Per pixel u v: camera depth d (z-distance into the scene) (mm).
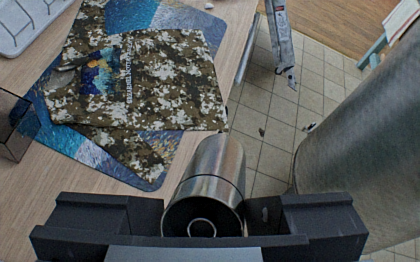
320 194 98
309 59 2362
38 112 487
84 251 76
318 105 2079
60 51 579
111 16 674
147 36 665
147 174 485
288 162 1720
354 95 1029
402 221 840
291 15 2677
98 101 535
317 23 2747
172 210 172
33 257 362
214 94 630
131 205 99
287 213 92
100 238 76
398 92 778
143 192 471
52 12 627
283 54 1681
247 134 1751
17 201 398
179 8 762
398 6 1957
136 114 542
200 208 169
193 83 626
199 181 169
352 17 3094
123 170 478
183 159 526
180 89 607
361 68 2510
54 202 417
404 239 928
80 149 475
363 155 889
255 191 1551
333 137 1050
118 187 463
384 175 823
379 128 834
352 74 2441
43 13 618
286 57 1679
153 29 685
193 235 161
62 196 94
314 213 91
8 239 363
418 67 718
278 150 1749
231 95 1888
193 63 659
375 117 855
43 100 503
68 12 648
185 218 172
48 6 602
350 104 1022
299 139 1846
